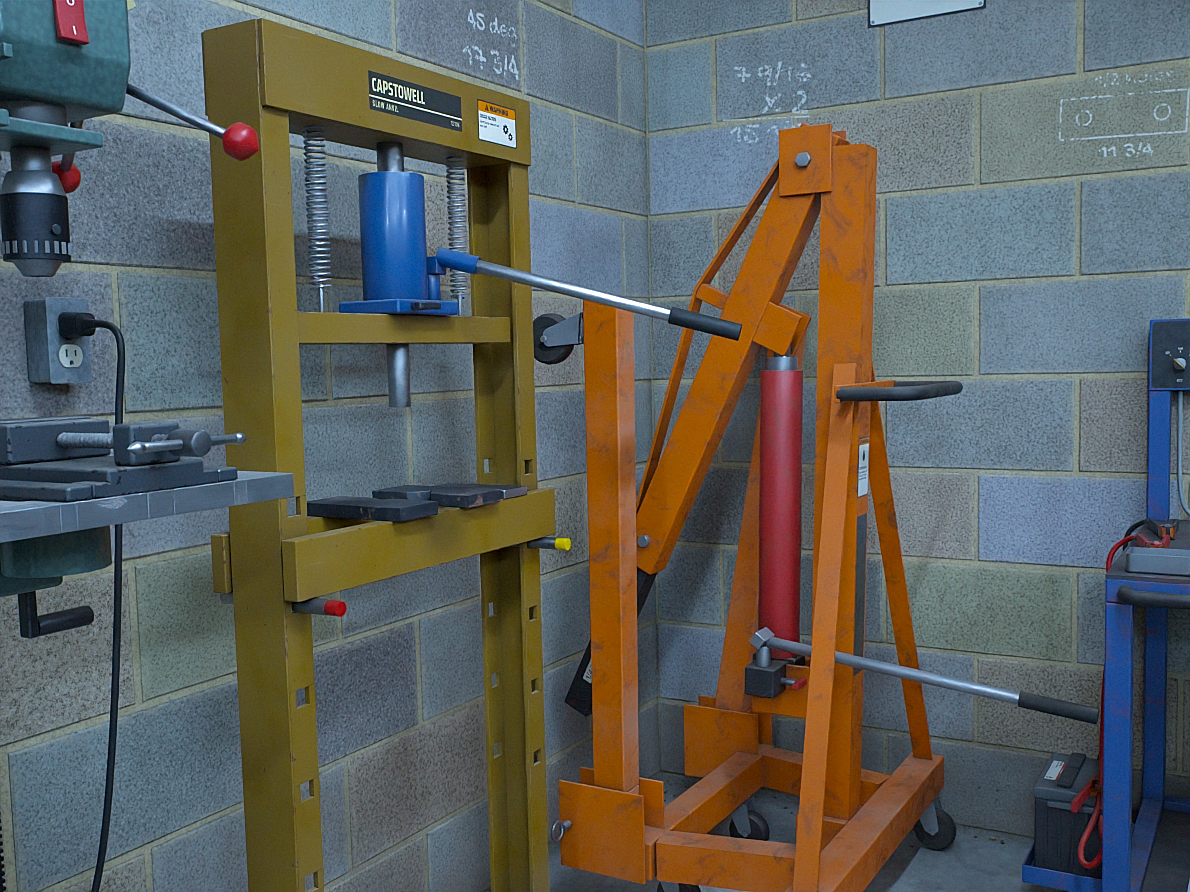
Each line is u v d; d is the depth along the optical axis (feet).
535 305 8.122
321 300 5.021
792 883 6.371
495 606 6.418
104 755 5.214
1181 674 7.786
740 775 8.060
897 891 7.622
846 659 6.923
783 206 7.079
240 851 5.910
